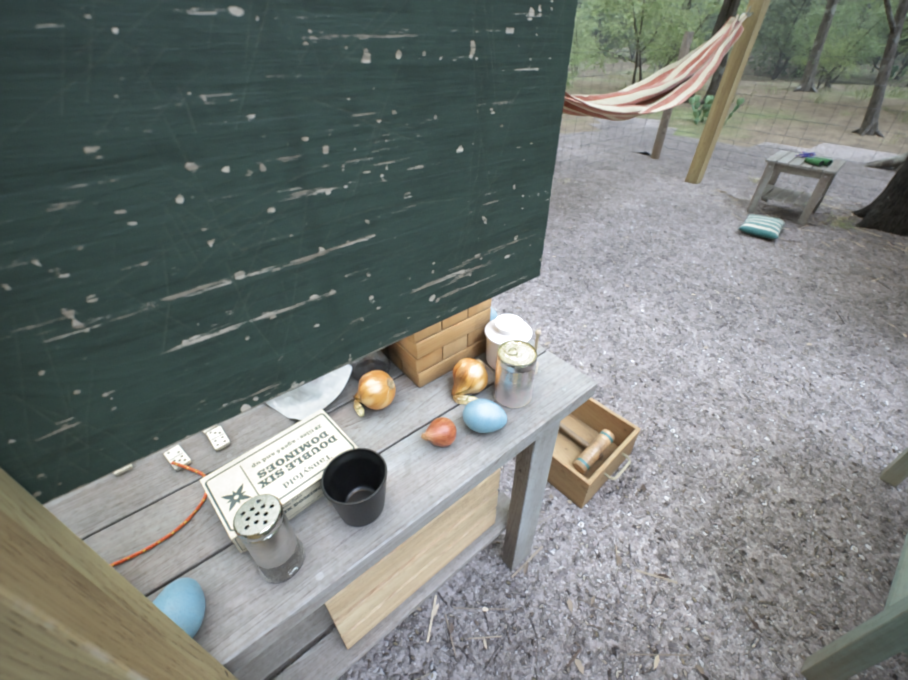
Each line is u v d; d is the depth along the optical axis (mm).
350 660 909
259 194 249
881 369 2026
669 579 1232
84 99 184
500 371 737
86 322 223
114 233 213
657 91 3130
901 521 1396
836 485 1503
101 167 198
